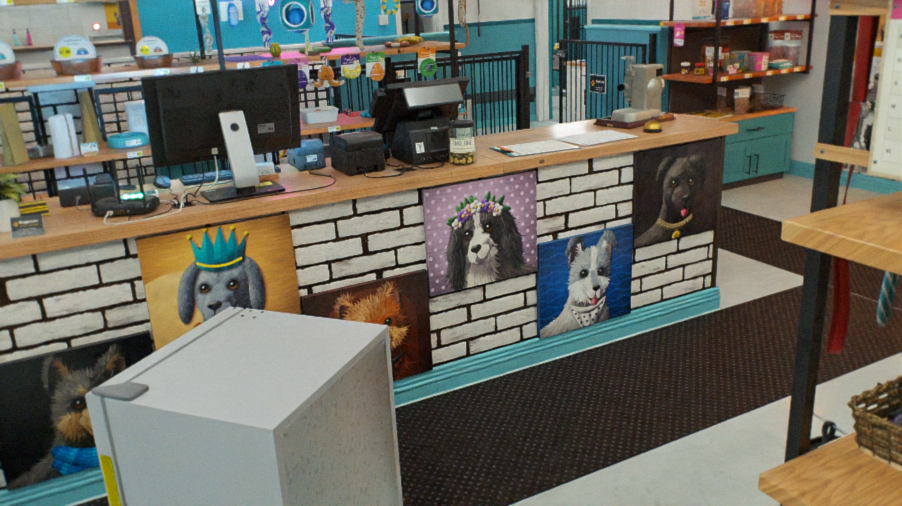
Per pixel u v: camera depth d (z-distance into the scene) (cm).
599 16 831.3
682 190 360.9
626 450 280.1
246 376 162.3
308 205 275.2
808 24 613.5
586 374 335.8
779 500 112.5
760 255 467.5
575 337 354.2
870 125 581.4
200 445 150.2
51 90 411.5
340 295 291.7
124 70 390.0
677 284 379.2
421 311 310.6
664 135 346.0
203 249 262.9
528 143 341.2
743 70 585.7
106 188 274.9
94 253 249.3
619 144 334.5
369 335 178.8
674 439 285.3
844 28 99.2
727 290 418.7
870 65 109.2
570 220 337.2
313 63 697.8
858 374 325.2
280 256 276.5
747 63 599.1
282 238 275.1
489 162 309.8
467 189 305.8
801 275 433.6
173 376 163.9
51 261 243.8
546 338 346.8
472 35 901.1
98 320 255.2
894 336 356.5
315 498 158.1
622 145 335.4
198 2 385.0
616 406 309.4
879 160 97.5
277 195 274.5
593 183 338.3
